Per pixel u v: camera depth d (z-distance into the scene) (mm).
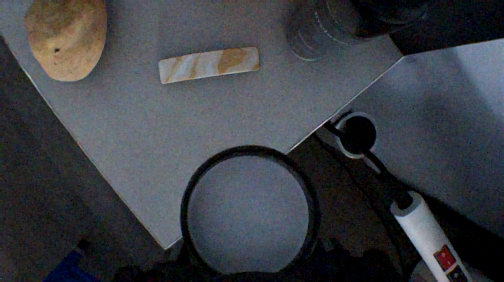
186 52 456
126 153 465
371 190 1362
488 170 524
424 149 737
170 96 461
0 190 1324
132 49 454
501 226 600
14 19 445
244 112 465
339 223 1370
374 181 1360
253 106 464
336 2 239
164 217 474
